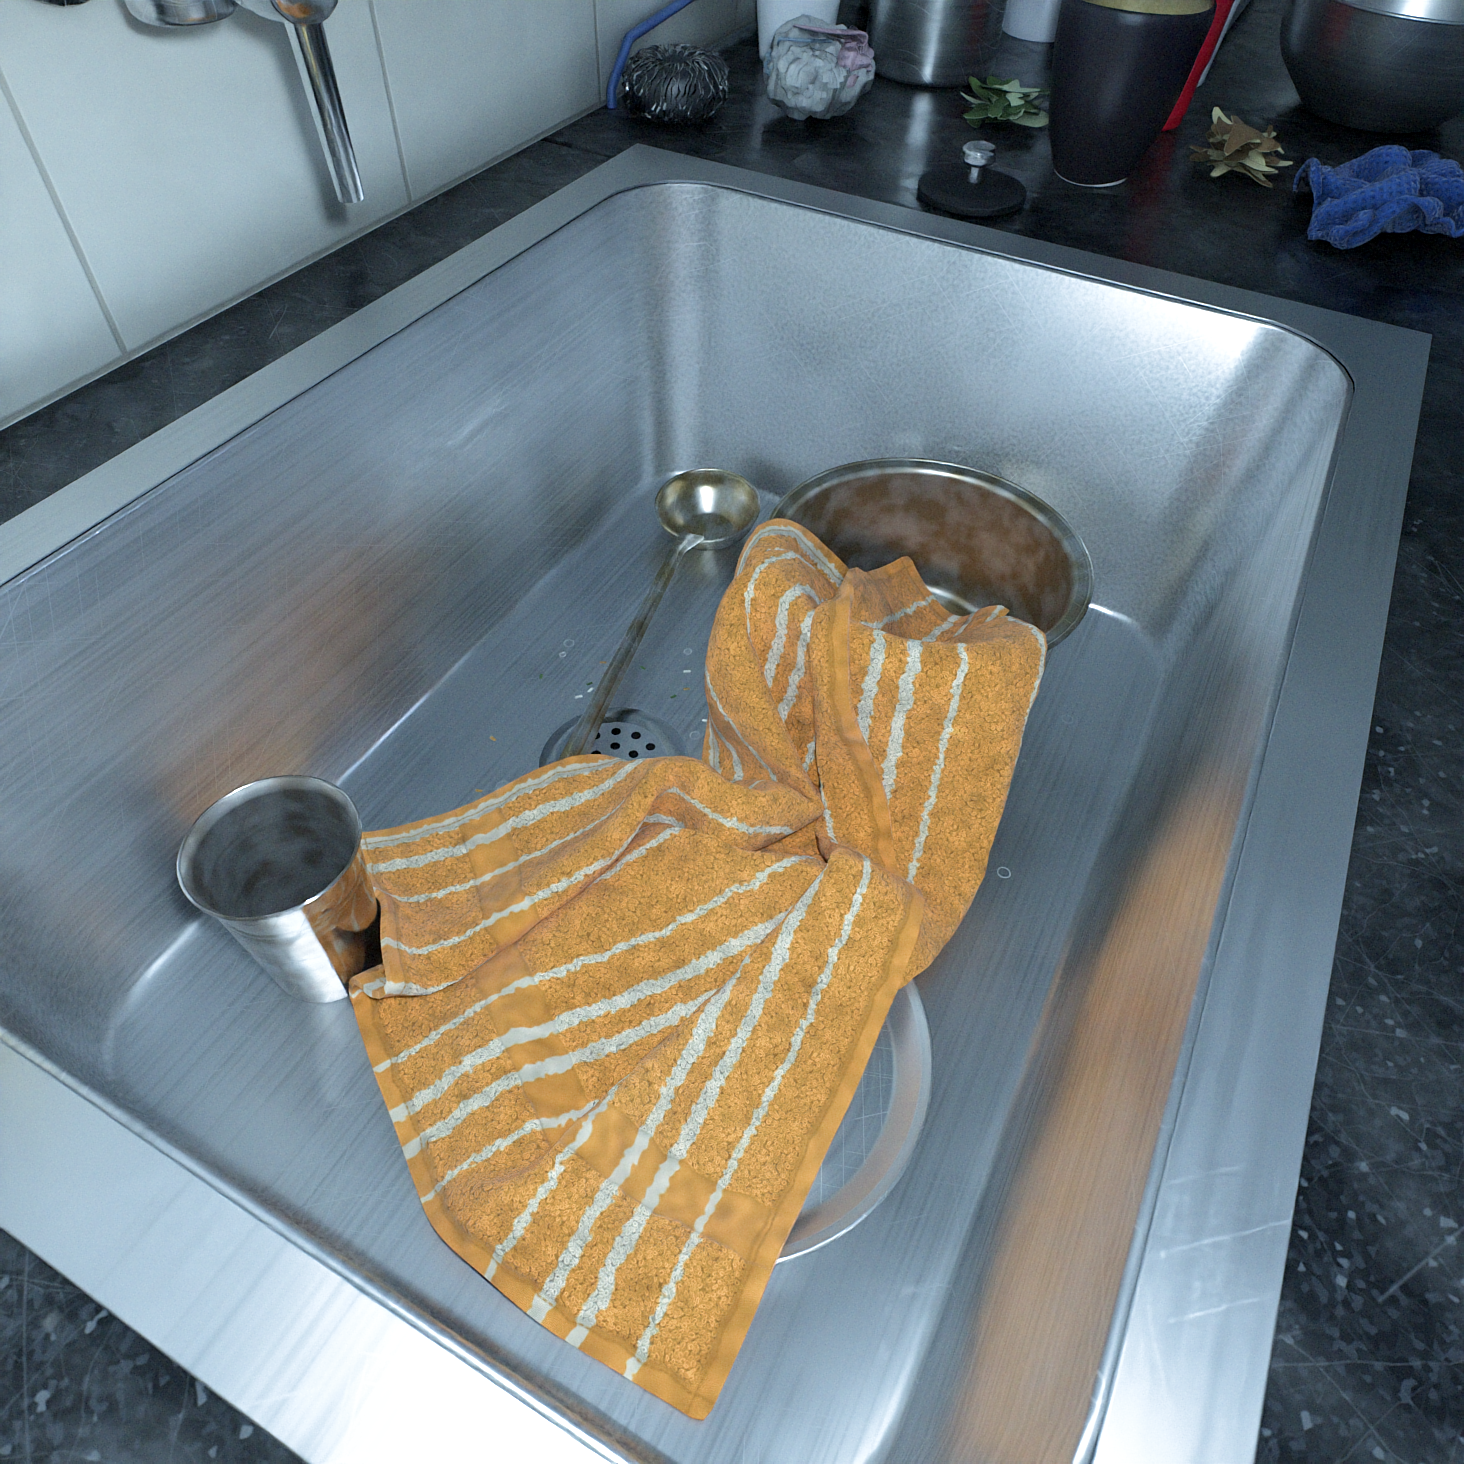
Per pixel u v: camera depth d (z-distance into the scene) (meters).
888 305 0.612
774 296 0.644
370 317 0.499
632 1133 0.422
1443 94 0.664
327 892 0.414
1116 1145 0.280
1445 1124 0.253
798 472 0.720
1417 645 0.367
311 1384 0.209
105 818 0.436
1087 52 0.572
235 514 0.442
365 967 0.475
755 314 0.658
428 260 0.543
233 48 0.456
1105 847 0.547
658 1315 0.387
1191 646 0.602
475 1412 0.207
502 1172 0.411
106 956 0.460
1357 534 0.407
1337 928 0.287
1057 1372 0.241
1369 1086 0.259
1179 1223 0.234
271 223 0.507
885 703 0.508
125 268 0.451
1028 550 0.606
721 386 0.705
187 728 0.458
